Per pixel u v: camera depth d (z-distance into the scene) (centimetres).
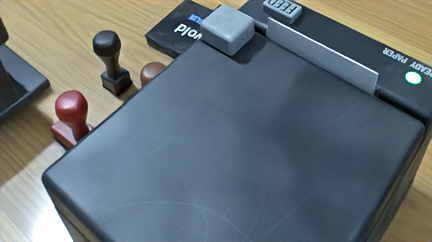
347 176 24.0
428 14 52.0
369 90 28.3
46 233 35.8
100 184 24.0
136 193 23.6
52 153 40.8
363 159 24.6
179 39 48.4
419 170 38.7
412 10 52.6
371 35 50.0
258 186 23.7
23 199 37.8
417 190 37.4
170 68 29.5
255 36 31.4
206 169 24.5
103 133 26.2
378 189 23.4
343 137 25.6
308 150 25.1
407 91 28.2
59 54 49.2
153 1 54.9
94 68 47.7
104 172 24.5
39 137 42.0
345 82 28.4
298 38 30.0
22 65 46.4
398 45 48.8
